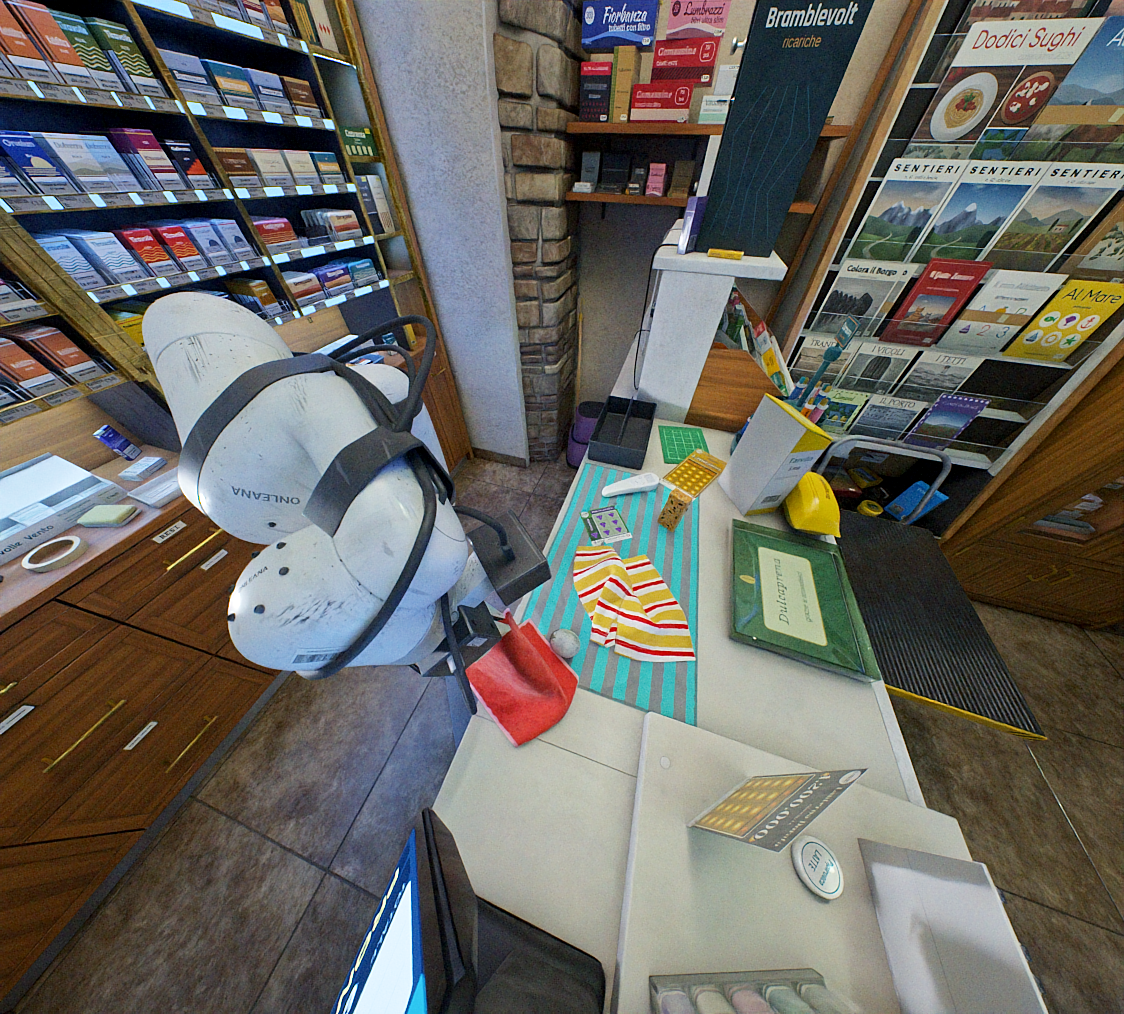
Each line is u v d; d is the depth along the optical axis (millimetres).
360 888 978
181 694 981
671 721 407
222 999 843
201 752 1077
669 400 905
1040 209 1008
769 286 1583
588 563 595
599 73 1112
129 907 942
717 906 305
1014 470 1313
